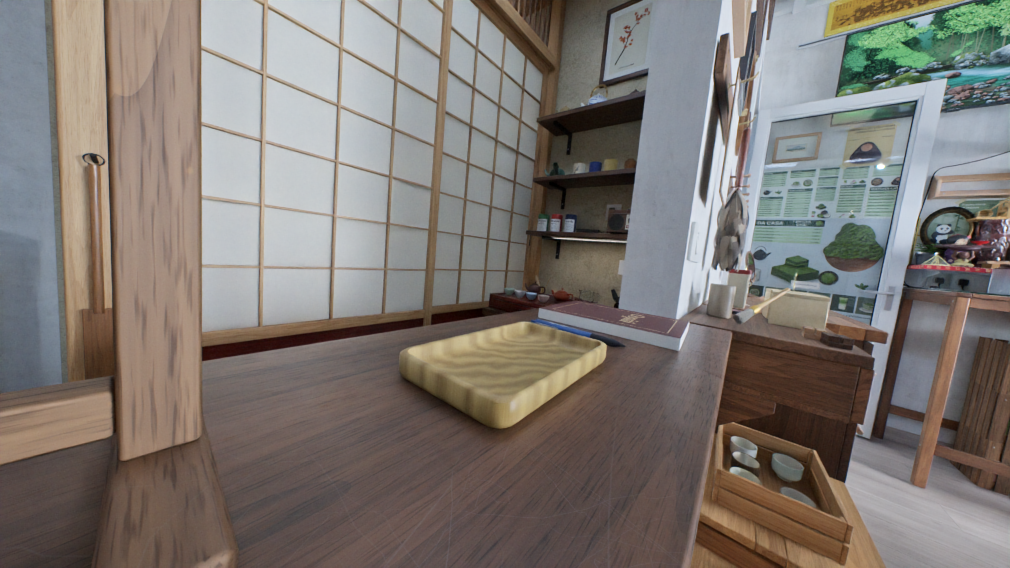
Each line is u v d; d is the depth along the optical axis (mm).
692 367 304
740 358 530
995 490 1553
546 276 1881
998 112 1722
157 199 90
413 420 165
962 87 1761
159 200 90
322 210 930
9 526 90
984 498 1494
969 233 1767
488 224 1570
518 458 143
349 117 956
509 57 1539
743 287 899
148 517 76
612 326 404
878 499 1411
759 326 600
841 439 749
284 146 826
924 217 1891
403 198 1139
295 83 837
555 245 1837
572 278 1766
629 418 191
